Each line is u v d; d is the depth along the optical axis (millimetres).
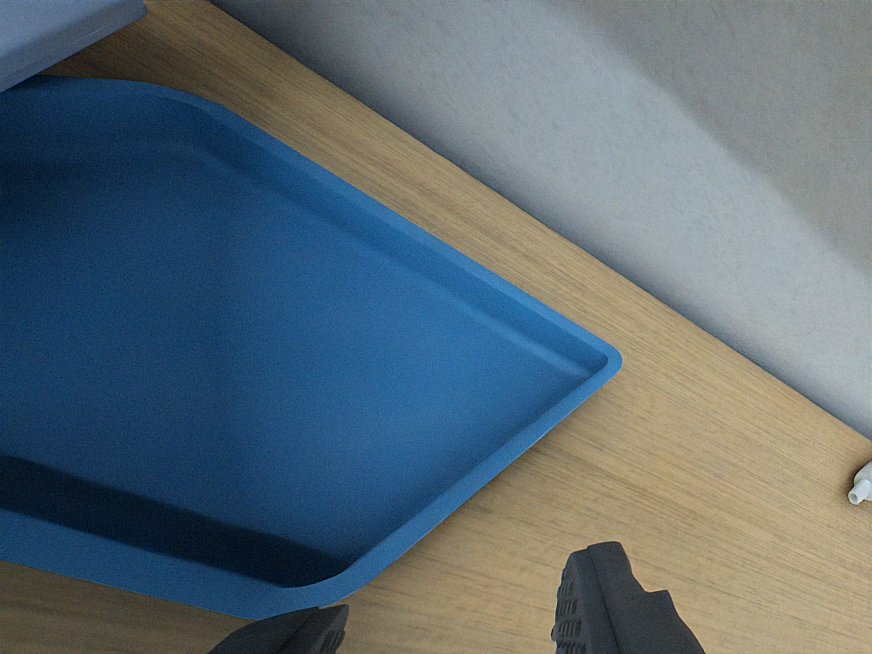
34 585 105
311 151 211
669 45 224
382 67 246
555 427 218
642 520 222
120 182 154
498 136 268
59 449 115
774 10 209
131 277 142
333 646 57
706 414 297
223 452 135
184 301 148
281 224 181
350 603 138
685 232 304
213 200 170
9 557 92
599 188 286
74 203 143
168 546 117
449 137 271
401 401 175
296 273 175
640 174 276
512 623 163
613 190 286
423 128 269
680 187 280
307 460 147
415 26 230
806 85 231
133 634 110
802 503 314
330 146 219
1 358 117
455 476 173
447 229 239
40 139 142
